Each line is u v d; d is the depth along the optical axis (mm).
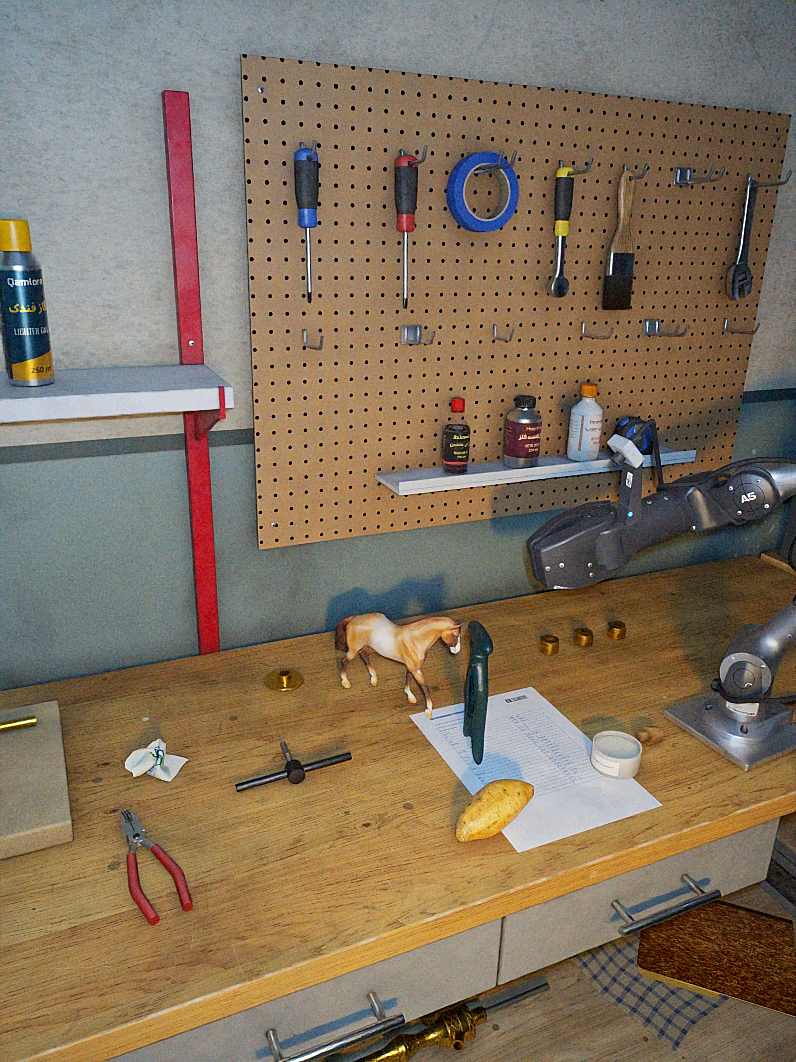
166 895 856
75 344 1118
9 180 1024
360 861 910
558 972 1587
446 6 1174
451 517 1443
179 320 1143
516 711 1199
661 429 1579
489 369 1376
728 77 1407
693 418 1604
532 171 1290
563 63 1275
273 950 796
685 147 1392
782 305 1632
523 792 964
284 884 875
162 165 1090
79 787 1013
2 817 917
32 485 1155
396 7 1146
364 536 1408
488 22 1206
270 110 1102
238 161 1127
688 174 1407
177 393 1000
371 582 1445
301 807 990
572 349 1432
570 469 1394
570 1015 1501
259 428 1243
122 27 1020
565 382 1449
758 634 1104
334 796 1011
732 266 1497
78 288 1096
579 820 982
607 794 1029
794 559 1771
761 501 1030
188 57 1061
